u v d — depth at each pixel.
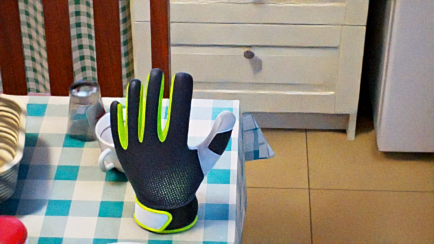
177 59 2.441
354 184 2.454
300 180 2.468
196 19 2.364
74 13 2.442
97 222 1.272
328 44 2.390
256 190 2.439
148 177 1.210
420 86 2.358
